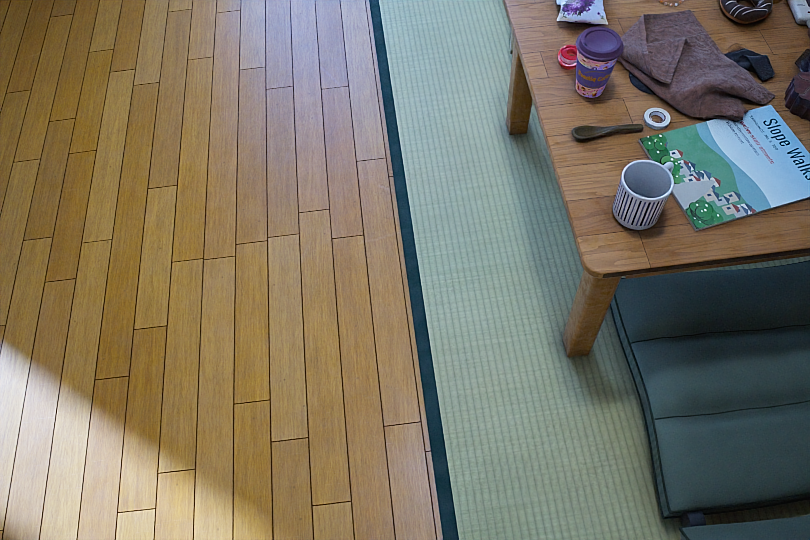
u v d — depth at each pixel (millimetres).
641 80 1352
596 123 1310
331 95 1946
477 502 1346
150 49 2087
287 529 1339
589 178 1242
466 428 1425
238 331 1570
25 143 1909
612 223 1189
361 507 1355
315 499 1367
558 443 1399
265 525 1344
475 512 1336
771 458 1268
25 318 1613
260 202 1760
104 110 1960
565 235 1661
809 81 1289
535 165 1777
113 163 1853
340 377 1501
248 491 1380
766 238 1159
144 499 1380
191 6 2186
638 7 1479
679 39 1379
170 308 1609
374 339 1546
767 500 1252
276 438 1436
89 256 1697
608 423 1416
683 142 1267
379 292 1607
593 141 1287
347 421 1448
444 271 1624
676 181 1221
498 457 1390
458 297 1586
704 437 1296
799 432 1284
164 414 1473
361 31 2082
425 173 1779
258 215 1738
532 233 1668
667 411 1342
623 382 1461
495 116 1872
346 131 1872
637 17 1463
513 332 1534
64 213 1772
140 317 1600
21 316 1616
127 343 1567
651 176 1167
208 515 1359
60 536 1347
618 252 1158
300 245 1685
